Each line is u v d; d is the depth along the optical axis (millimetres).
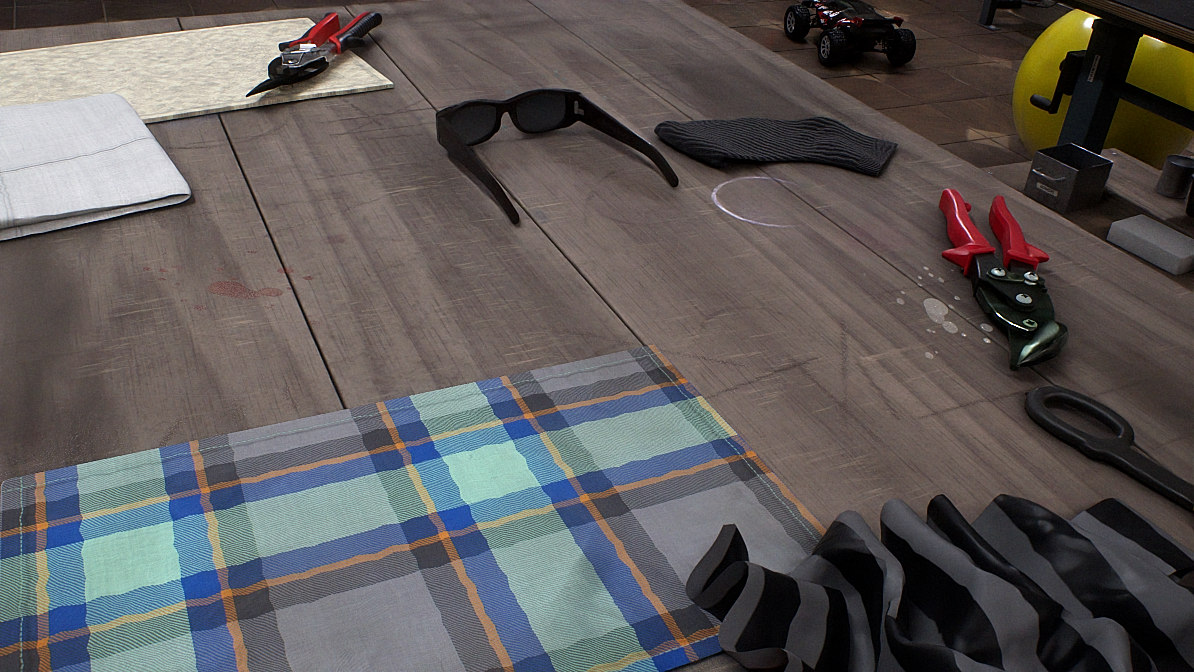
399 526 482
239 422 541
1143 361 649
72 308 621
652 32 1165
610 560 473
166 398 554
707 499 512
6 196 717
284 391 566
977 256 712
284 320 625
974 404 597
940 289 709
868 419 579
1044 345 621
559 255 715
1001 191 857
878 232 777
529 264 702
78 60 966
